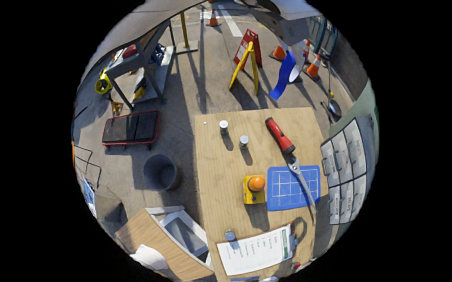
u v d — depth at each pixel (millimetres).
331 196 330
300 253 365
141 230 462
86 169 1210
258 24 2837
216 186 526
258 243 418
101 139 1442
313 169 545
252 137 611
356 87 1680
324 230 405
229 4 4198
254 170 553
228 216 477
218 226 458
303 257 344
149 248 410
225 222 466
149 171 1131
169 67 1964
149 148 1381
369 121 230
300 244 395
